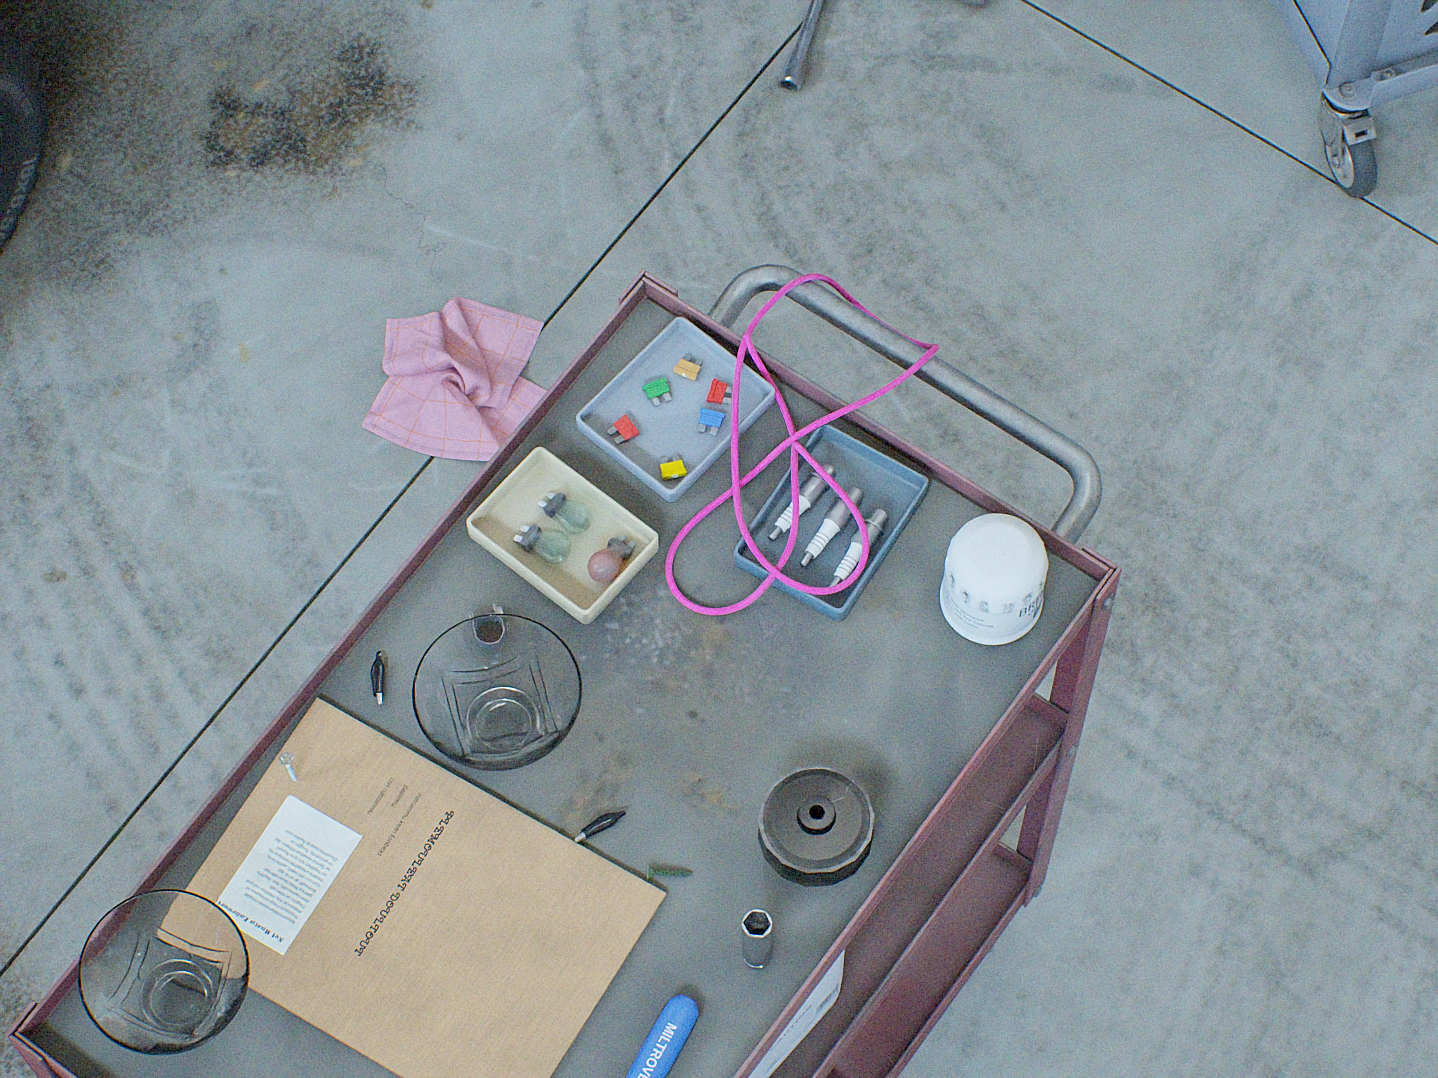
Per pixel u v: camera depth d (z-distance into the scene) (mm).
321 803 2308
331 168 3508
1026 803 2640
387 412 3376
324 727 2333
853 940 2581
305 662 3255
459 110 3538
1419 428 3360
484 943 2262
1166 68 3556
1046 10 3591
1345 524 3312
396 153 3515
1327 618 3266
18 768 3207
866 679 2352
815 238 3464
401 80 3557
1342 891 3140
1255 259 3449
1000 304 3427
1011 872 2989
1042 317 3420
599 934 2264
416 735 2335
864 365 3396
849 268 3447
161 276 3451
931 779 2318
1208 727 3216
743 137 3520
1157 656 3250
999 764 2645
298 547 3311
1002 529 2307
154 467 3352
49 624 3275
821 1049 2542
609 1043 2235
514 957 2257
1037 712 2662
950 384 2459
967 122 3526
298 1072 2226
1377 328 3412
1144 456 3348
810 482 2399
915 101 3538
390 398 3383
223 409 3381
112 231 3477
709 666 2357
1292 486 3331
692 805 2310
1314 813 3175
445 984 2249
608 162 3507
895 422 3367
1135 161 3503
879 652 2361
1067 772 2716
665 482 2418
